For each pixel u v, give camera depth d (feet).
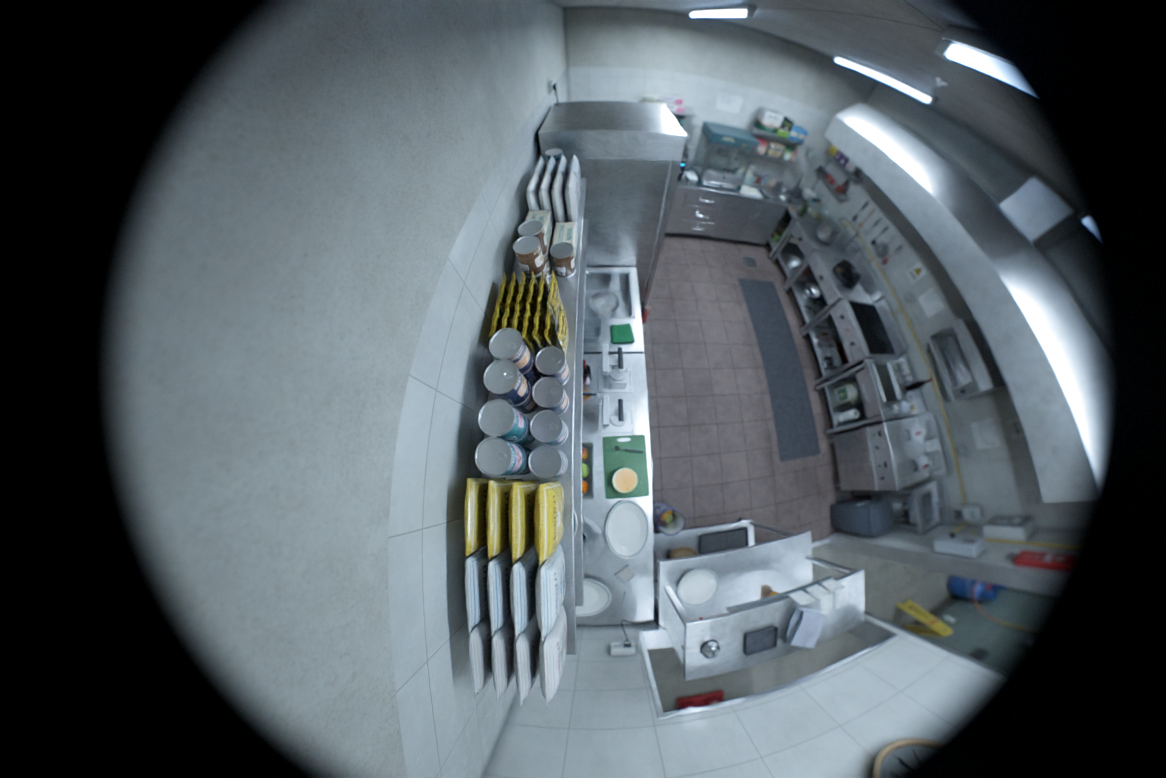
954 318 4.186
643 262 6.762
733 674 4.760
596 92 6.580
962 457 3.795
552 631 1.335
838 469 6.989
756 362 9.036
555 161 3.365
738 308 9.960
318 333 0.736
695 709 1.623
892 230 5.844
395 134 0.925
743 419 8.205
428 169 1.300
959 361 4.072
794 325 9.767
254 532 0.382
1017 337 1.779
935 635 3.186
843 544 5.727
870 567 5.798
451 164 1.547
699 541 6.166
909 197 3.426
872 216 6.537
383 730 0.451
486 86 1.709
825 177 7.851
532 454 2.063
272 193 0.435
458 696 1.033
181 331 0.246
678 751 1.126
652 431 8.048
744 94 6.147
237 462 0.383
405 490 1.231
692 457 7.733
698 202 9.415
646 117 3.870
